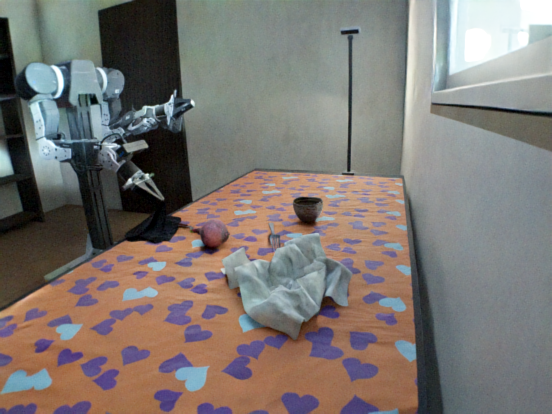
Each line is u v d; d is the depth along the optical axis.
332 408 0.369
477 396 0.323
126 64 2.852
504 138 0.329
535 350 0.218
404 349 0.456
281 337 0.501
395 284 0.630
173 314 0.564
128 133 1.280
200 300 0.606
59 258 2.344
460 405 0.376
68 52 3.089
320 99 2.443
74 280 0.677
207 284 0.661
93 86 1.043
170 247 0.838
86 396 0.383
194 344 0.489
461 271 0.477
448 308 0.531
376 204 1.118
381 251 0.773
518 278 0.269
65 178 3.664
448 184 0.631
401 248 0.782
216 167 2.926
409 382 0.396
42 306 0.578
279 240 0.814
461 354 0.414
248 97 2.625
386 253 0.761
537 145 0.248
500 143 0.341
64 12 2.954
